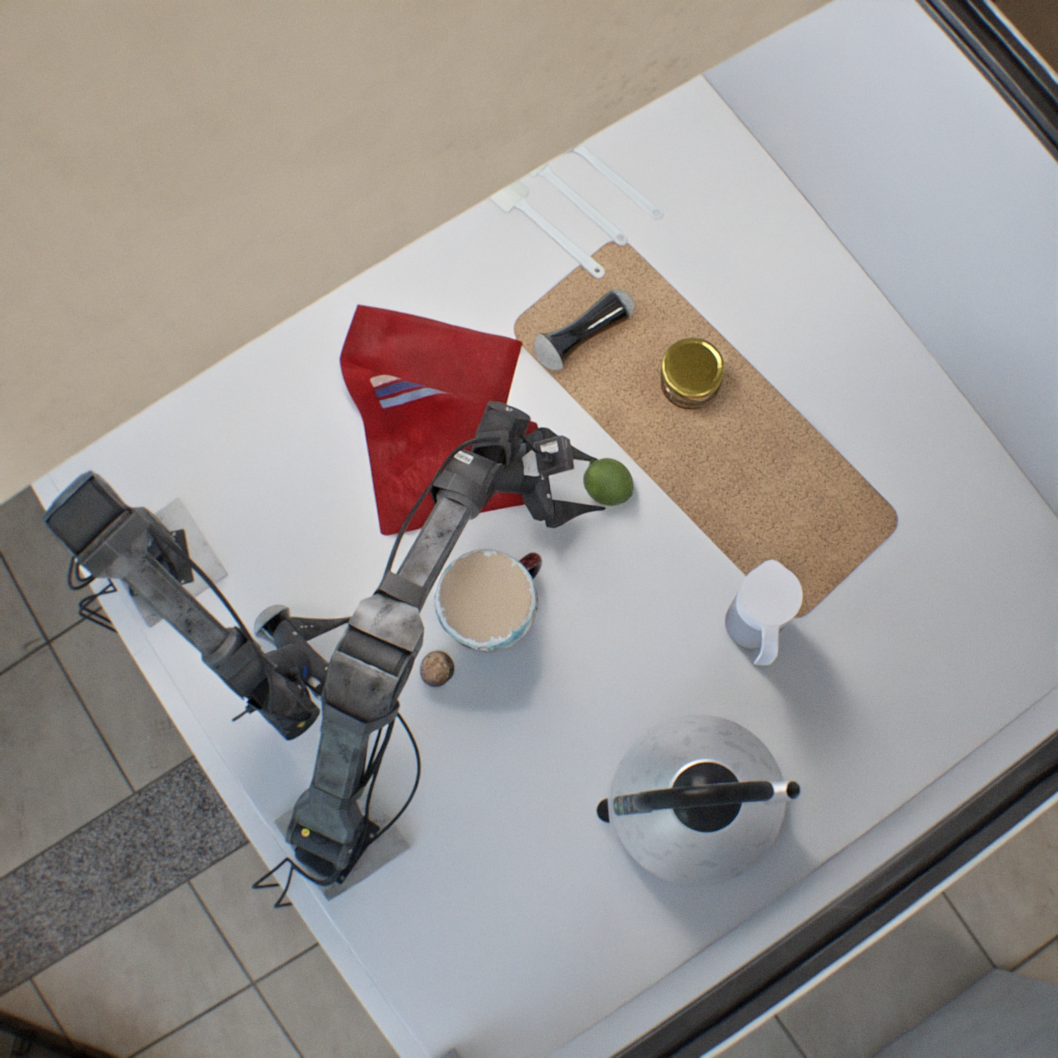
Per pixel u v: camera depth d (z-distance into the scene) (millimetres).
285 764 1934
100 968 2665
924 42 1568
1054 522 2029
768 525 2021
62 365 754
